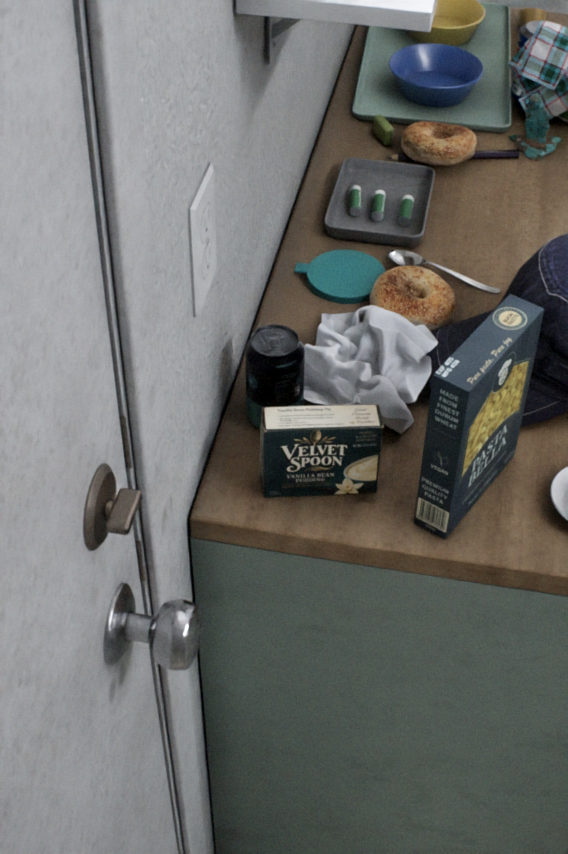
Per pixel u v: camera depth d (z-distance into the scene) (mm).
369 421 1096
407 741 1330
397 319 1267
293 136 1429
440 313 1303
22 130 594
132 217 764
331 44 1635
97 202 729
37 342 665
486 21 1869
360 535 1113
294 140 1441
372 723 1317
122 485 892
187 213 960
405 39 1818
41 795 789
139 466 902
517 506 1139
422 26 981
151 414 891
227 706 1353
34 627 730
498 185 1532
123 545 920
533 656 1173
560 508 1120
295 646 1241
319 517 1129
